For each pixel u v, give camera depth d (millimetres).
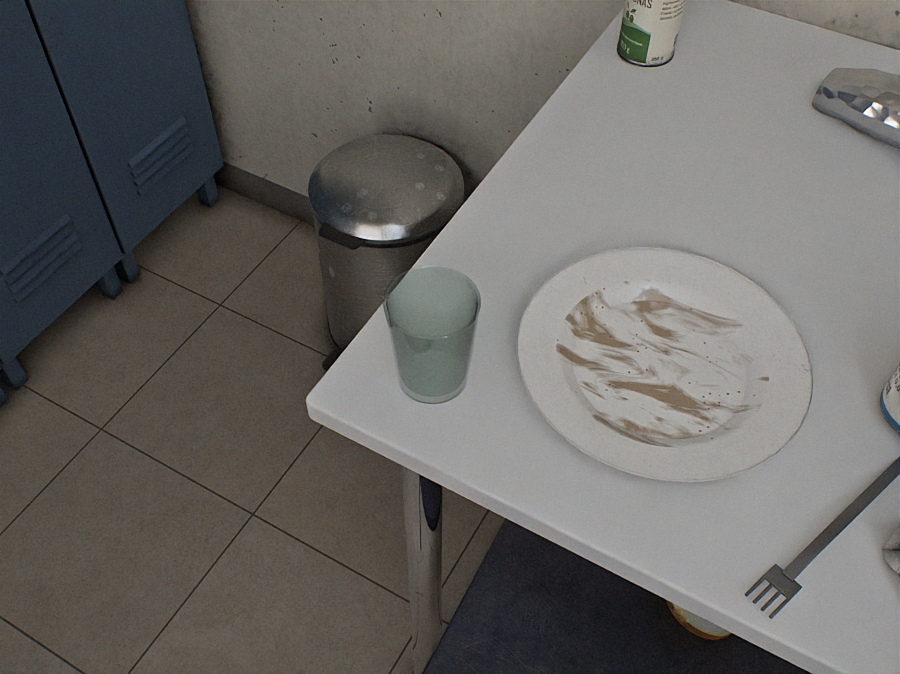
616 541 673
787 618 637
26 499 1519
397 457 732
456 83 1451
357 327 1589
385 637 1377
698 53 1057
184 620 1392
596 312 802
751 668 906
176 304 1787
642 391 751
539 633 928
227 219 1936
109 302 1790
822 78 1028
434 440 727
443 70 1446
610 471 710
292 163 1813
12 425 1610
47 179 1482
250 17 1586
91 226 1614
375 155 1476
